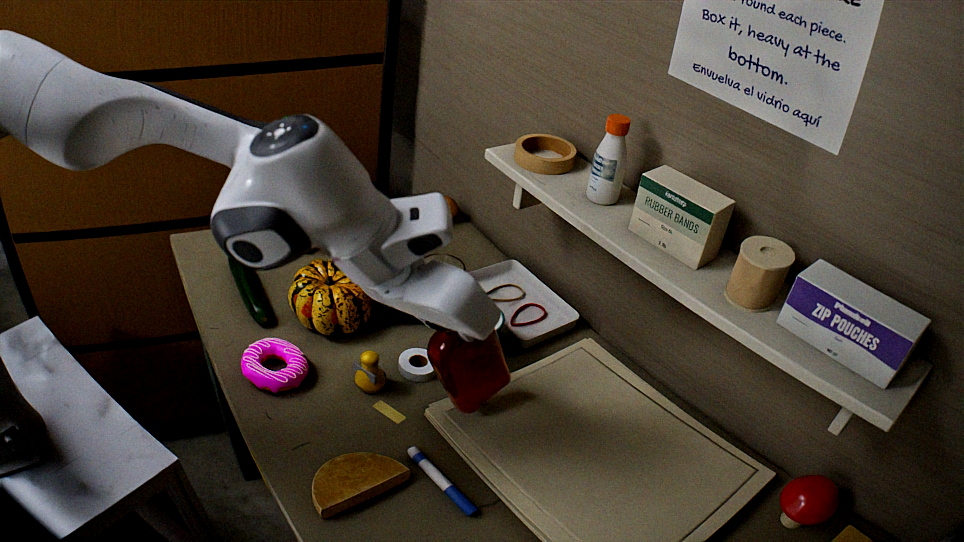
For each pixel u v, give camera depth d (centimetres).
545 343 94.5
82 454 61.6
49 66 50.2
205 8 109.8
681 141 84.9
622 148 85.4
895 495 50.2
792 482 57.2
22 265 93.7
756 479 61.7
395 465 62.9
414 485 62.3
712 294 67.3
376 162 142.1
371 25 132.2
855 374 51.6
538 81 110.1
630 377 83.9
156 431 125.8
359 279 56.7
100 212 104.0
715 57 80.0
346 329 87.5
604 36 96.8
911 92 57.9
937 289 52.8
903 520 47.8
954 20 53.6
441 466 66.3
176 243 101.9
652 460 66.7
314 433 68.0
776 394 69.2
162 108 59.8
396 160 157.3
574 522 56.0
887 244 59.0
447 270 58.6
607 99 96.6
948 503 43.3
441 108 137.4
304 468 61.4
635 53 91.7
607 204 86.6
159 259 114.1
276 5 118.4
